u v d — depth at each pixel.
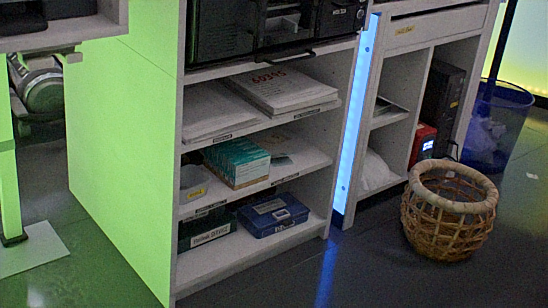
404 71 1.871
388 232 1.874
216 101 1.532
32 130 2.292
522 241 1.882
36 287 1.552
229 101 1.536
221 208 1.682
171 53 1.241
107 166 1.650
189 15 1.203
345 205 1.822
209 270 1.552
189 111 1.472
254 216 1.714
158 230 1.462
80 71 1.675
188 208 1.443
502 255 1.812
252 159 1.527
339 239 1.824
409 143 1.911
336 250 1.776
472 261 1.776
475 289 1.667
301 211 1.753
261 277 1.648
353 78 1.608
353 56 1.573
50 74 2.145
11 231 1.686
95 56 1.568
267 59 1.336
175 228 1.410
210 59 1.252
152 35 1.293
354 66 1.591
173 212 1.387
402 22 1.650
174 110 1.278
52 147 2.190
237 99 1.588
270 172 1.618
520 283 1.703
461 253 1.794
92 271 1.621
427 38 1.753
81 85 1.690
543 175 2.265
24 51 0.998
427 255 1.766
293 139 1.796
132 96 1.433
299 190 1.865
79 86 1.704
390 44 1.654
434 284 1.673
